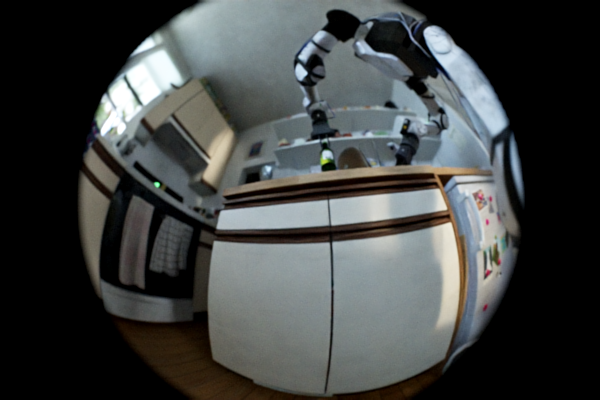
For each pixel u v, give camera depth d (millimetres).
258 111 1820
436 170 359
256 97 1594
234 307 332
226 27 456
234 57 946
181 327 408
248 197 520
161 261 462
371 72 1123
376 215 370
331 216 407
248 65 1109
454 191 311
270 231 428
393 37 108
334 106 1737
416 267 265
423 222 323
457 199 290
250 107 1738
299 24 608
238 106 1689
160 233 506
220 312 327
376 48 197
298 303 310
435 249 262
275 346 250
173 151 1029
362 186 420
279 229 439
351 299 284
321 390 125
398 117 900
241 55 945
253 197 512
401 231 324
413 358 105
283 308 310
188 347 255
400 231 325
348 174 437
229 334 281
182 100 802
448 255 233
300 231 404
